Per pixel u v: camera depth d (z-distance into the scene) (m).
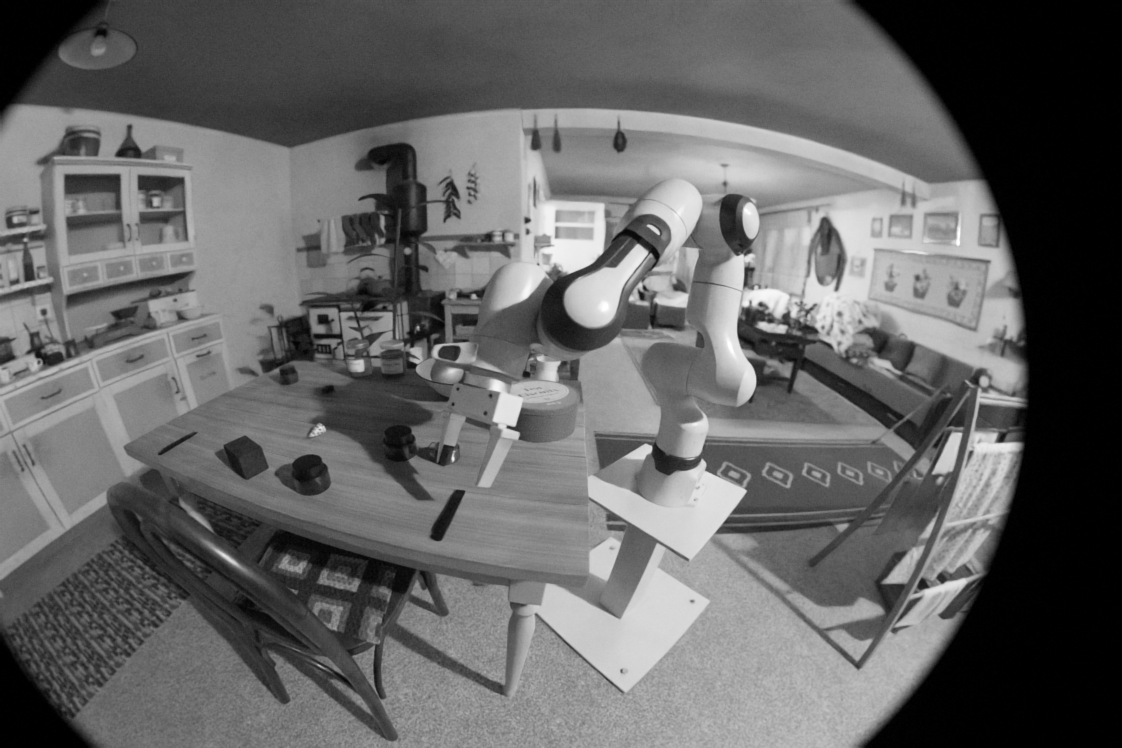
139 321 1.672
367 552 0.548
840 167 1.696
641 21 0.983
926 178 1.296
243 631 0.533
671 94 1.675
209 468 0.567
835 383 2.598
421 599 1.052
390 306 2.394
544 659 0.826
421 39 1.263
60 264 0.999
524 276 0.477
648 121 2.066
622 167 3.777
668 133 2.075
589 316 0.377
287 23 0.941
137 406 1.431
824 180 2.446
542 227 5.093
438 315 2.615
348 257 3.052
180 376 1.705
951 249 1.302
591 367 3.381
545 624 0.948
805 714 0.441
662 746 0.507
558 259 5.196
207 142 1.906
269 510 0.485
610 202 5.929
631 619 0.918
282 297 3.114
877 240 2.268
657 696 0.655
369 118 2.310
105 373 1.230
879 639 0.466
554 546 0.425
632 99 1.867
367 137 2.594
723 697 0.594
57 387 0.948
